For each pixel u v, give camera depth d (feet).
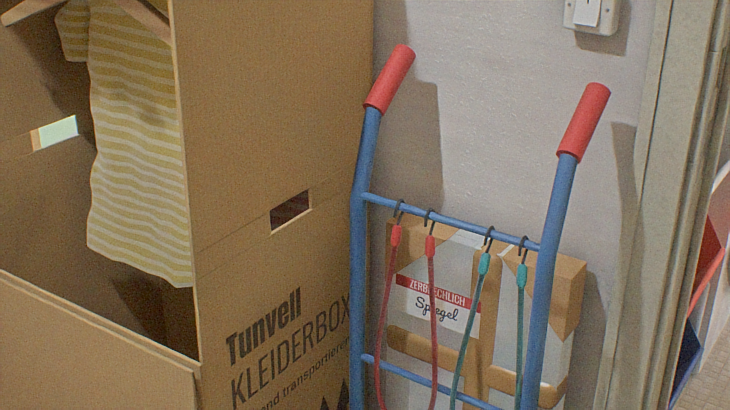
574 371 4.175
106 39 4.227
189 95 3.148
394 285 4.332
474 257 3.973
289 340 4.129
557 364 3.952
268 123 3.574
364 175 3.815
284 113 3.647
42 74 4.496
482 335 4.098
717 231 6.574
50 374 4.236
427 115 4.115
